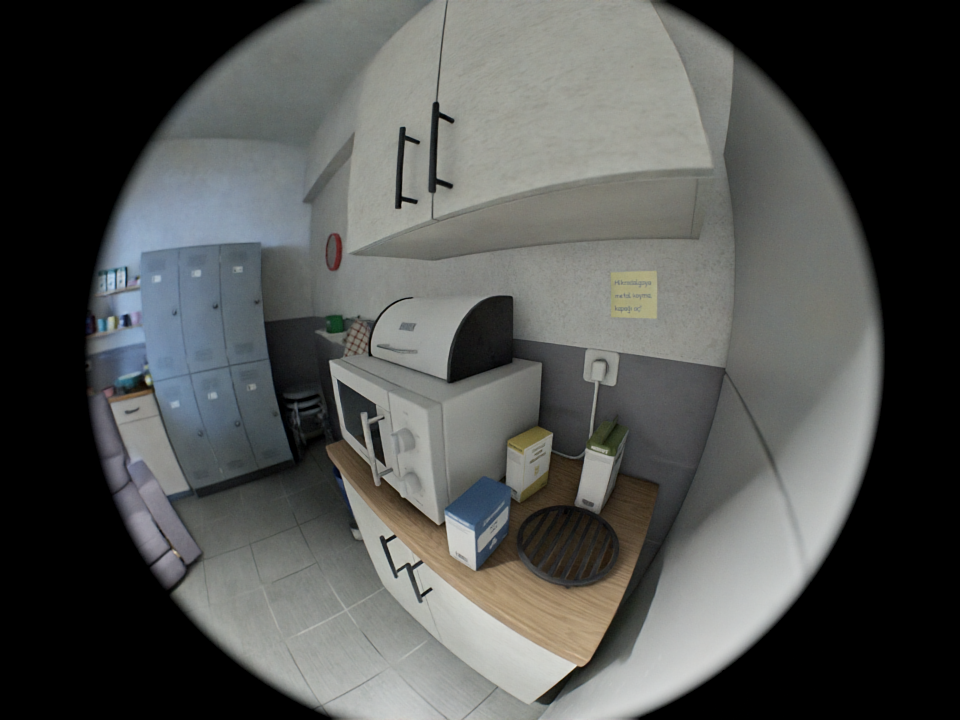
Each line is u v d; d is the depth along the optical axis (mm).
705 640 78
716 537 177
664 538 494
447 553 366
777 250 146
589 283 558
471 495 367
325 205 1617
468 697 421
